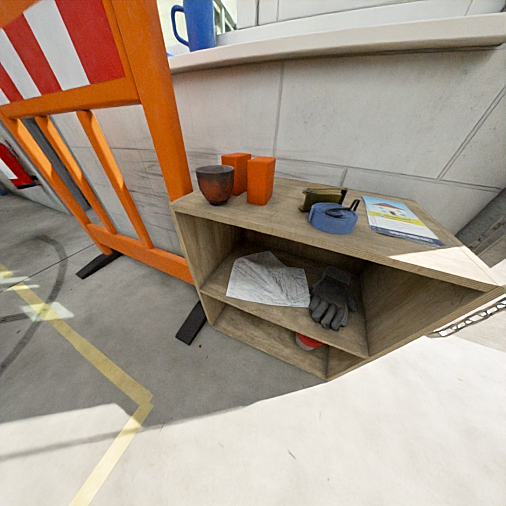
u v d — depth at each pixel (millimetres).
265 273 557
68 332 678
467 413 499
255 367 612
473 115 282
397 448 442
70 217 1560
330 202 293
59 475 382
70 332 678
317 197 285
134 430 459
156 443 441
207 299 601
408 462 420
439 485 387
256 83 391
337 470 411
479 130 290
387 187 414
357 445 448
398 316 321
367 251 217
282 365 619
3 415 460
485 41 225
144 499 364
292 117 407
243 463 419
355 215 247
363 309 476
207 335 704
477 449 435
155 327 721
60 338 656
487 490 378
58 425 454
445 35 232
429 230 265
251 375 590
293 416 500
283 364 622
